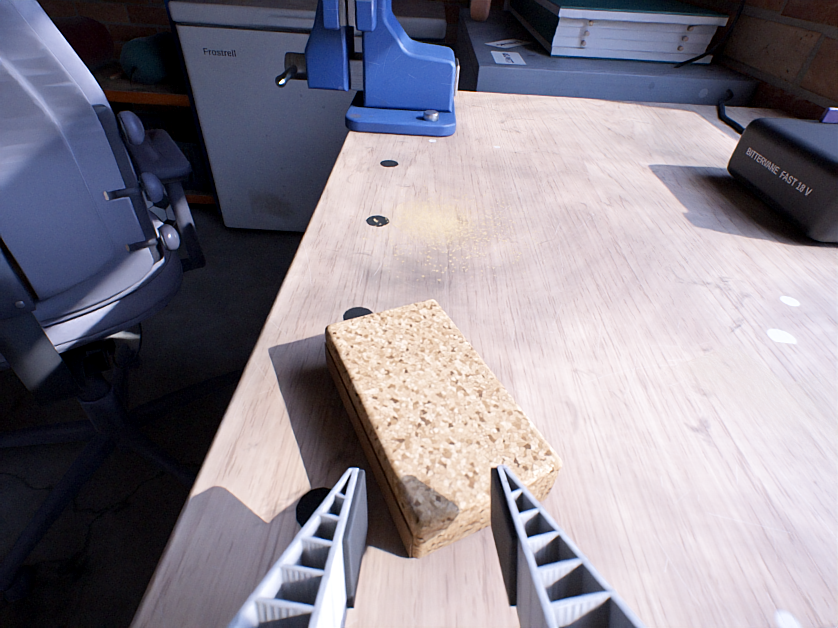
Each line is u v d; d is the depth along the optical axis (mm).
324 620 93
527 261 331
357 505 128
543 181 443
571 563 101
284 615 93
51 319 712
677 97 753
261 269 1829
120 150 622
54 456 1160
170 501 1084
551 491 193
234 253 1908
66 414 1258
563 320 281
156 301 849
